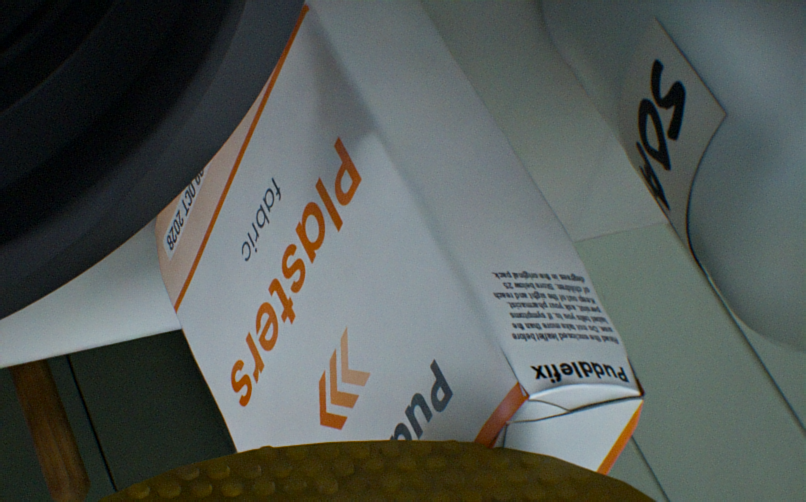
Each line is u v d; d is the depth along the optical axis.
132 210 0.276
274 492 0.252
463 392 0.264
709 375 0.625
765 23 0.293
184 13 0.269
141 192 0.274
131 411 1.299
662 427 0.666
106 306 0.371
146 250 0.363
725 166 0.295
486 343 0.260
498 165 0.289
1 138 0.282
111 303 0.370
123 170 0.272
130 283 0.368
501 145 0.294
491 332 0.259
